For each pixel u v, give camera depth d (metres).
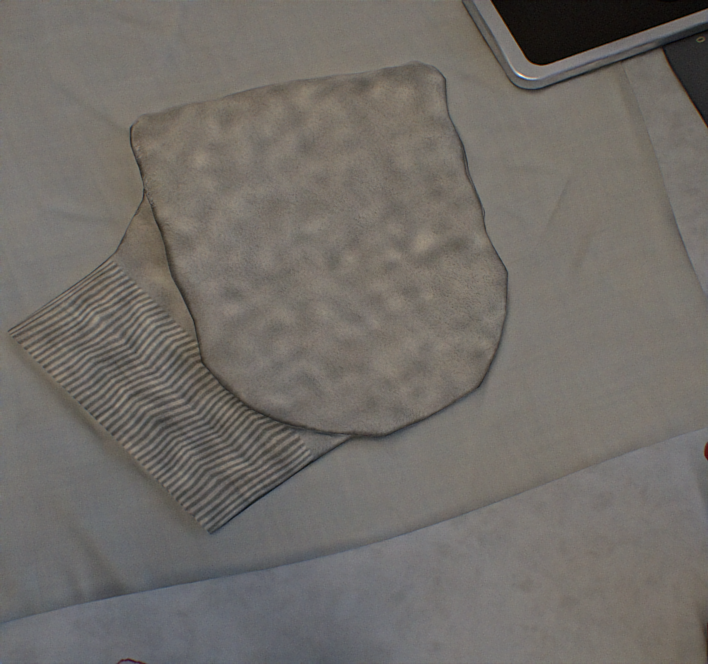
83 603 0.445
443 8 0.495
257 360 0.449
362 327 0.452
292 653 0.441
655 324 0.467
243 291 0.454
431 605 0.445
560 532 0.451
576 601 0.445
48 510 0.451
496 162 0.481
